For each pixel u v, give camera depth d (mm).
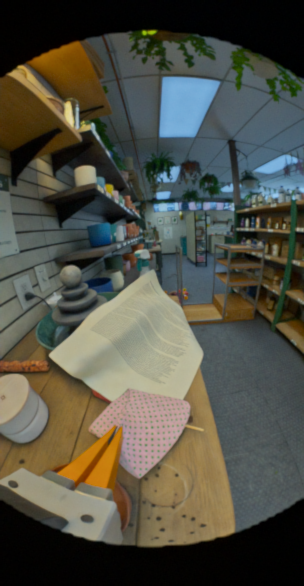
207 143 1830
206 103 923
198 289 2930
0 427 112
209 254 6654
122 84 651
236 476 399
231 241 4569
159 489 102
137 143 1836
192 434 176
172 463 137
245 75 395
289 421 583
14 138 253
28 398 170
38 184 510
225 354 1329
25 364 293
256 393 877
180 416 189
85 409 227
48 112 213
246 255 2348
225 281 1749
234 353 1318
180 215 6174
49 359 351
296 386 799
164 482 111
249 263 1650
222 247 1725
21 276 460
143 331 362
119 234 1217
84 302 348
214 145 1869
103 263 1398
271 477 309
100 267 1316
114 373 297
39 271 555
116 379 285
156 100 931
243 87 563
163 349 372
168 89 761
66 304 341
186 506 74
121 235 1235
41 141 316
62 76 266
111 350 289
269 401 780
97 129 919
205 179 2830
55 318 338
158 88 751
